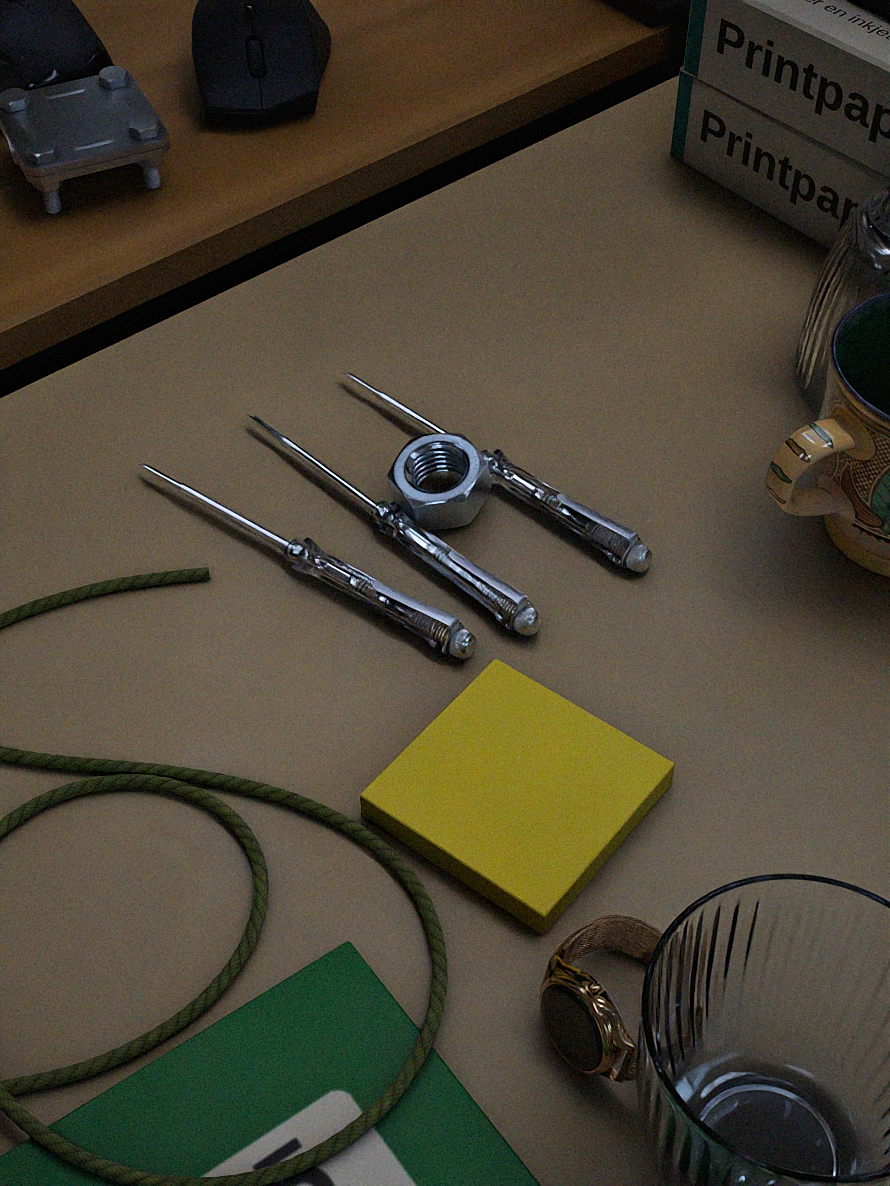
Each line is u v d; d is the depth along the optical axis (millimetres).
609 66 908
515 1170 467
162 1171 467
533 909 518
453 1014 506
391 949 522
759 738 579
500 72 884
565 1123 483
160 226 787
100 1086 490
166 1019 505
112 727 582
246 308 745
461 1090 483
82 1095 488
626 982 514
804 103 740
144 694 592
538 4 934
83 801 560
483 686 579
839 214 757
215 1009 508
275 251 878
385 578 631
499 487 665
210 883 538
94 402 701
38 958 520
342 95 868
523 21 921
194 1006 503
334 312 743
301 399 702
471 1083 491
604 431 688
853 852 547
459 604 622
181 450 680
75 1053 498
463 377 712
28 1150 471
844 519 612
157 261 774
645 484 667
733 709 588
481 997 510
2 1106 476
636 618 617
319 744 577
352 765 571
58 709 587
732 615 618
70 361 828
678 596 625
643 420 693
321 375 713
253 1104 480
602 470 672
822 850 547
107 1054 492
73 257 771
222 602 623
